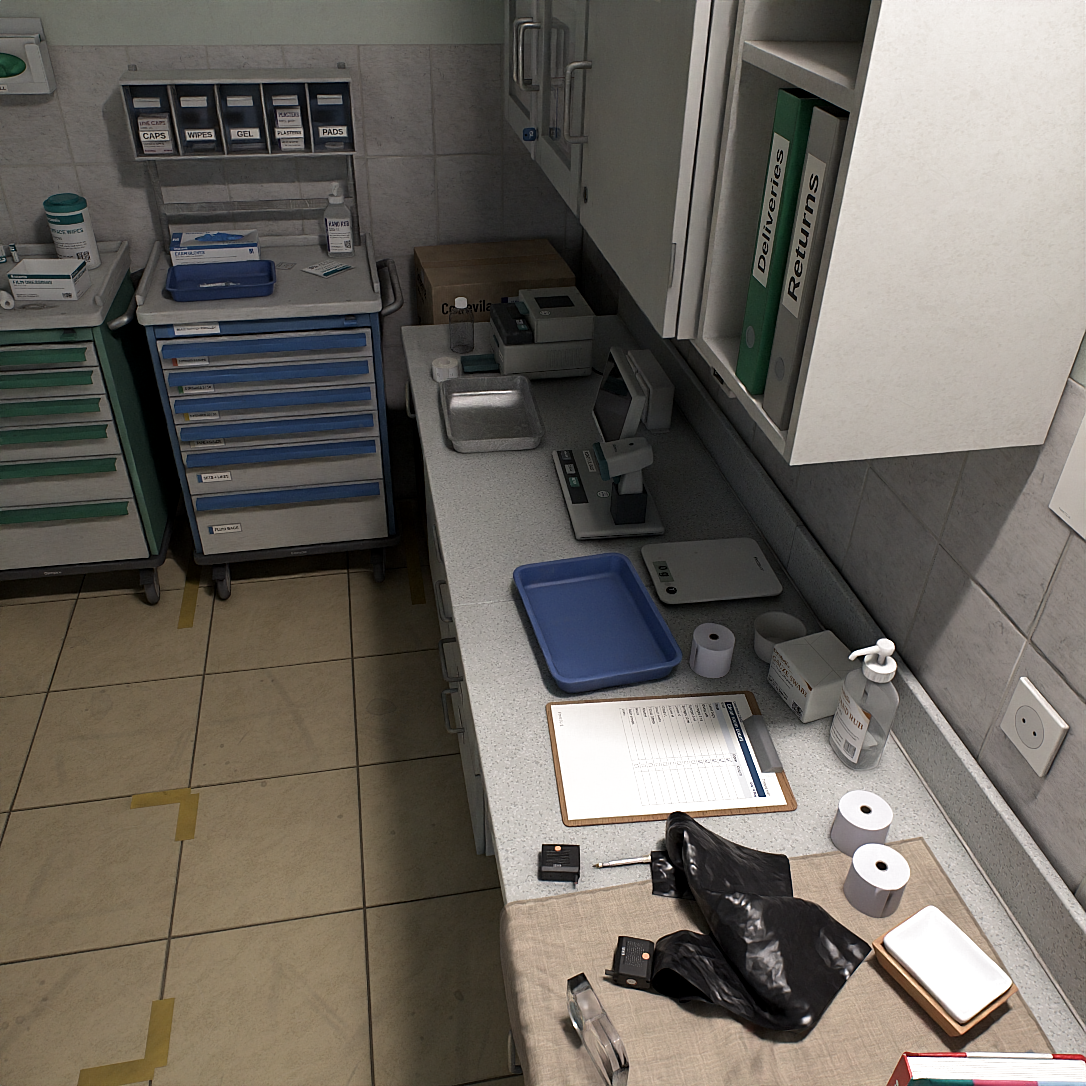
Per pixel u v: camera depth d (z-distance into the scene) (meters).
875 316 0.930
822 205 0.900
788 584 1.700
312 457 2.750
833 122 0.866
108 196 2.768
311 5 2.594
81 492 2.722
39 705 2.649
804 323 0.968
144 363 2.935
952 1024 1.021
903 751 1.381
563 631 1.578
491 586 1.675
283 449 2.738
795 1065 1.019
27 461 2.640
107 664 2.788
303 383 2.652
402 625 2.959
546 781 1.325
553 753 1.362
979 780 1.216
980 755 1.247
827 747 1.388
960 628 1.262
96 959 2.051
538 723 1.413
